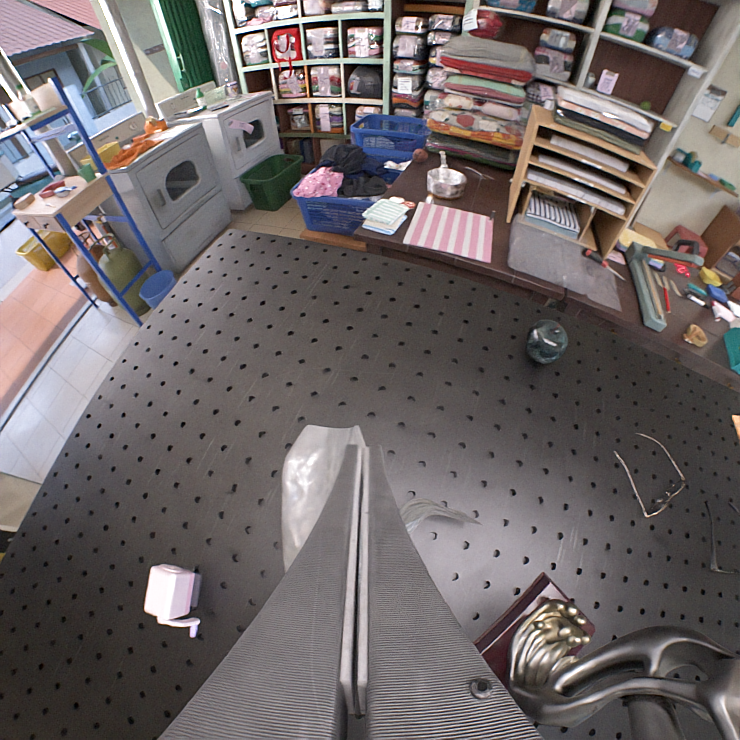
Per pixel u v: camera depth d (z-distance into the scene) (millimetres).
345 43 1602
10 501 677
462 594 374
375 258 716
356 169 1456
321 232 1747
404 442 497
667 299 942
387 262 709
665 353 924
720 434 475
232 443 491
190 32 1553
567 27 1137
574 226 1033
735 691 86
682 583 335
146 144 1318
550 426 506
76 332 1778
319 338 598
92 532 386
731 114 1104
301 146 2490
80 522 391
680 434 482
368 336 601
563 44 1166
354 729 267
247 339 598
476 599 368
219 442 490
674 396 529
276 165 2435
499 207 1185
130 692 260
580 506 430
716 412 504
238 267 711
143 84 1385
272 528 423
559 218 1049
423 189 1238
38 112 761
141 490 437
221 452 482
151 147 1366
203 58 1802
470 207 1170
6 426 1353
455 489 457
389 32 1428
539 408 524
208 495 443
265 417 516
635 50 1130
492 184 1303
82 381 1558
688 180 1602
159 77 2260
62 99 739
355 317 624
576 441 489
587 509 426
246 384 548
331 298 651
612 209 881
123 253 1509
